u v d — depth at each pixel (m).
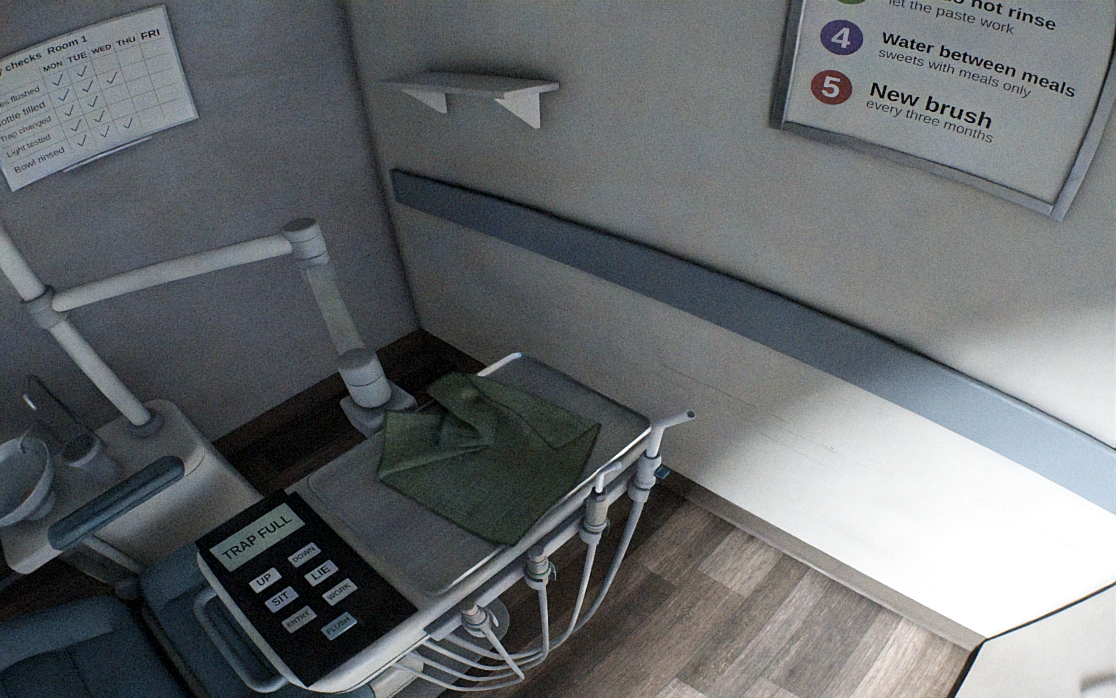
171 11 0.890
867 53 0.584
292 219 1.536
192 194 1.254
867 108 0.643
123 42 0.854
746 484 1.446
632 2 0.755
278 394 1.880
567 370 1.688
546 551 0.589
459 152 1.332
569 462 0.650
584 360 1.588
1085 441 0.667
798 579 1.429
